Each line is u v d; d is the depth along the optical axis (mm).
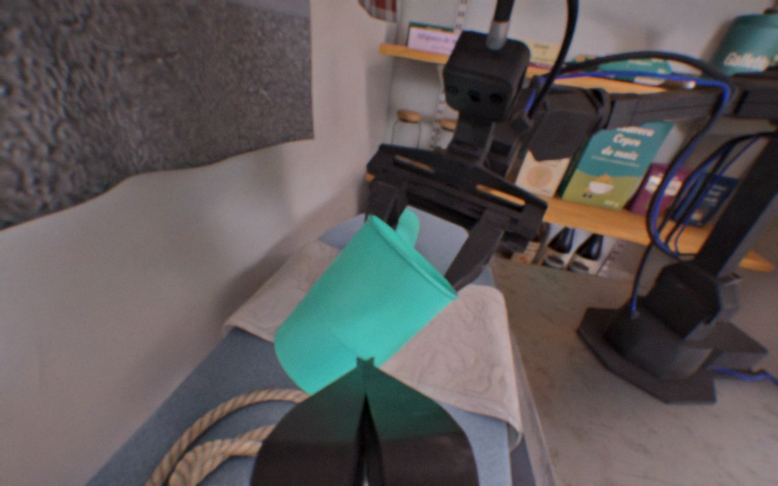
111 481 249
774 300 813
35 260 236
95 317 292
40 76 68
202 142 122
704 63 264
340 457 61
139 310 337
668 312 496
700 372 519
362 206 1170
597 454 388
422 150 249
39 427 269
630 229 869
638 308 524
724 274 430
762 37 626
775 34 619
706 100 293
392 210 266
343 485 58
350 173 927
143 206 310
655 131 857
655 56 262
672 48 890
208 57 121
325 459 60
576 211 930
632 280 1275
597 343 543
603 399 457
